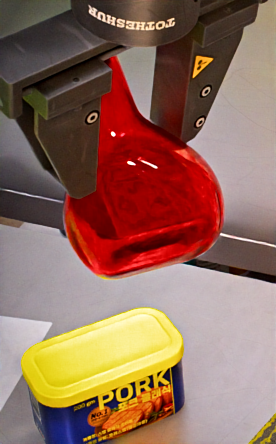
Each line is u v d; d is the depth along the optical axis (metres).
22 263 0.833
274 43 0.754
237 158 0.816
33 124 0.517
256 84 0.777
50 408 0.650
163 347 0.676
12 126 0.879
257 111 0.788
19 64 0.461
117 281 0.813
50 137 0.495
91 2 0.470
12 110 0.464
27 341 0.758
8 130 0.882
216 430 0.686
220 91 0.790
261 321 0.772
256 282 0.809
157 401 0.683
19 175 0.904
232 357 0.741
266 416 0.695
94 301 0.794
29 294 0.801
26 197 0.914
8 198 0.922
